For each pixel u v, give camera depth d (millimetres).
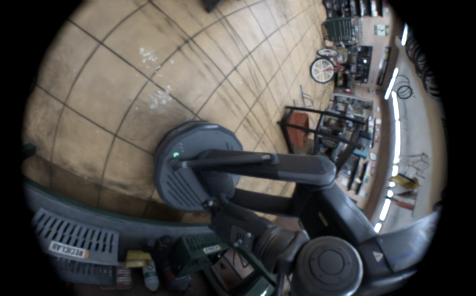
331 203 189
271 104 1017
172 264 467
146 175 531
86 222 166
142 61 313
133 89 345
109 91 270
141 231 357
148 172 535
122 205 457
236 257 1132
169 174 391
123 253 297
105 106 281
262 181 1489
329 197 202
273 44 729
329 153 3301
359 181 2141
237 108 783
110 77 247
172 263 470
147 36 262
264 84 858
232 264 916
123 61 254
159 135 517
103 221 223
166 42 333
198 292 481
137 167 483
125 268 272
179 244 514
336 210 171
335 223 159
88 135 255
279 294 78
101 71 204
